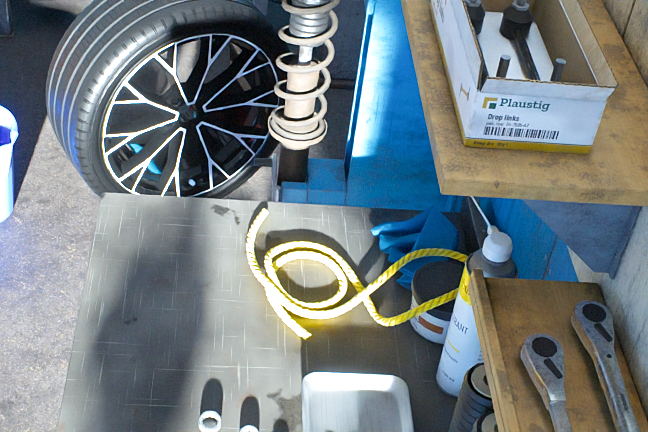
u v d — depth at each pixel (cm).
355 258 157.6
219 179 298.4
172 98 276.6
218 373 137.0
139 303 145.3
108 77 256.2
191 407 132.2
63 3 386.2
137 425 129.1
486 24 113.0
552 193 92.7
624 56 111.7
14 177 305.2
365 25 179.1
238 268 153.0
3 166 279.0
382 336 145.5
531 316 112.5
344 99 356.7
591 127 94.4
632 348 107.8
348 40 351.7
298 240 159.3
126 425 128.9
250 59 277.6
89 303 144.3
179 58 365.5
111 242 154.4
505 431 99.8
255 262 152.5
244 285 150.4
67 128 266.5
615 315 112.8
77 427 127.8
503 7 115.2
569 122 94.0
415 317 145.4
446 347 135.4
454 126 97.7
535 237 142.5
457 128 97.5
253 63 281.3
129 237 155.7
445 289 144.2
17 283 272.0
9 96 336.5
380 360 142.0
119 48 255.0
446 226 159.3
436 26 110.5
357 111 190.3
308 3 168.4
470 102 93.5
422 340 145.8
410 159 188.0
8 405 241.2
